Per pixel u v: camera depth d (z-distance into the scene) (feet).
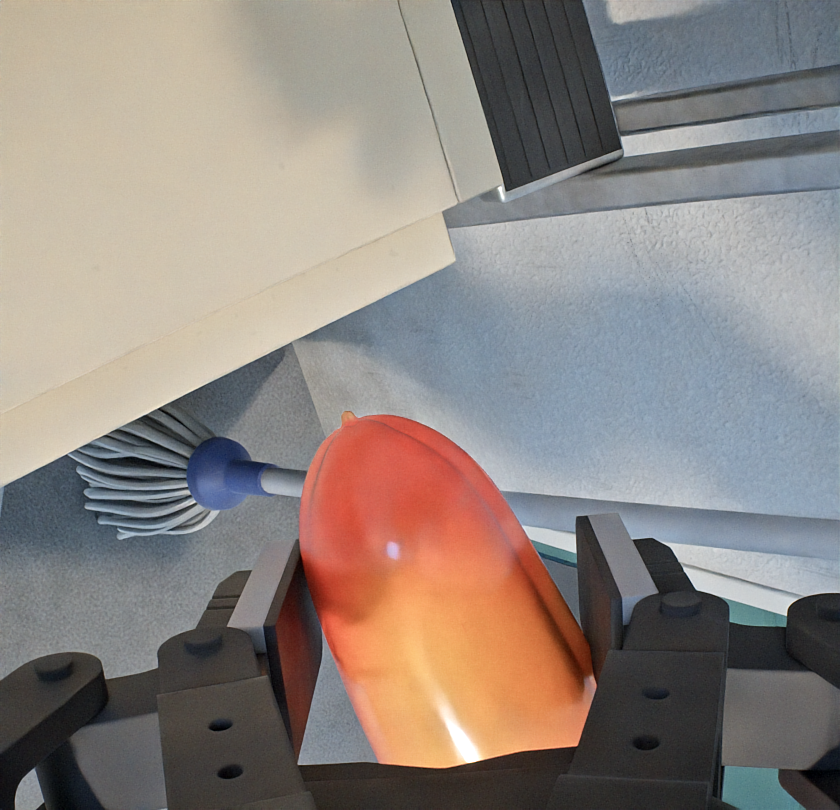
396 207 0.891
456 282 3.081
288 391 4.147
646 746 0.286
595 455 2.919
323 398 4.131
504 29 1.652
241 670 0.388
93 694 0.388
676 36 2.062
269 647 0.438
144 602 3.867
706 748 0.274
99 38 0.719
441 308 3.203
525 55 1.677
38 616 3.619
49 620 3.645
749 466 2.452
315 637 0.543
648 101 1.772
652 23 2.095
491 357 3.109
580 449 2.962
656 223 2.353
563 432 2.991
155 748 0.394
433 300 3.218
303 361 4.127
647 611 0.404
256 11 0.791
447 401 3.413
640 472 2.793
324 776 0.321
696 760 0.268
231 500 3.106
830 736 0.371
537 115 1.703
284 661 0.449
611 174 1.726
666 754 0.274
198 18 0.763
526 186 1.730
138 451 3.201
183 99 0.765
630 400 2.699
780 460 2.361
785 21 1.840
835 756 0.373
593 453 2.922
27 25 0.686
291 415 4.167
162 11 0.745
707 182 1.608
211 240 0.793
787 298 2.144
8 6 0.676
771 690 0.376
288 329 0.894
